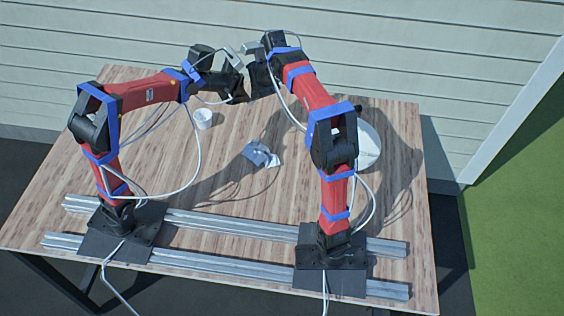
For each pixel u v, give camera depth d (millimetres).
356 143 819
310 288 1028
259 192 1252
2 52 1742
